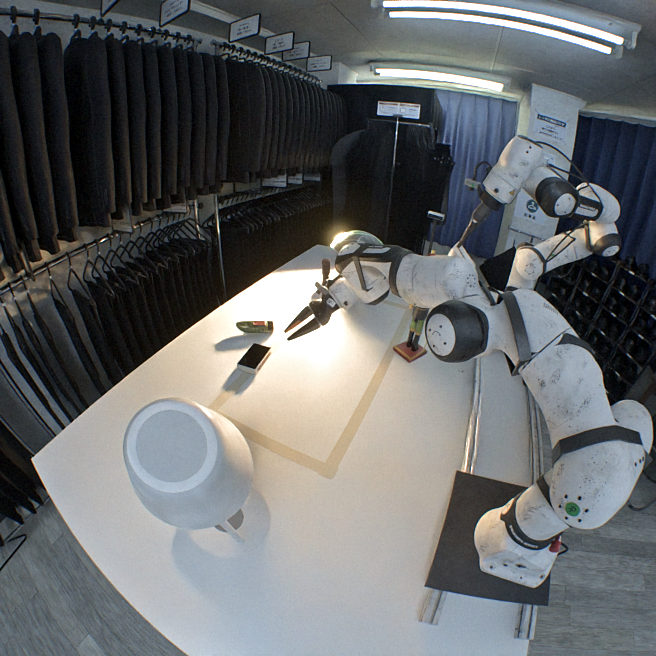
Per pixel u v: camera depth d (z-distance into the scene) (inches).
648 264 49.59
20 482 23.96
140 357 47.26
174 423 11.54
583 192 20.01
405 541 18.28
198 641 9.85
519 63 45.31
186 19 33.43
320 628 12.05
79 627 16.83
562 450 9.30
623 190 51.83
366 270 29.86
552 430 11.12
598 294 63.23
